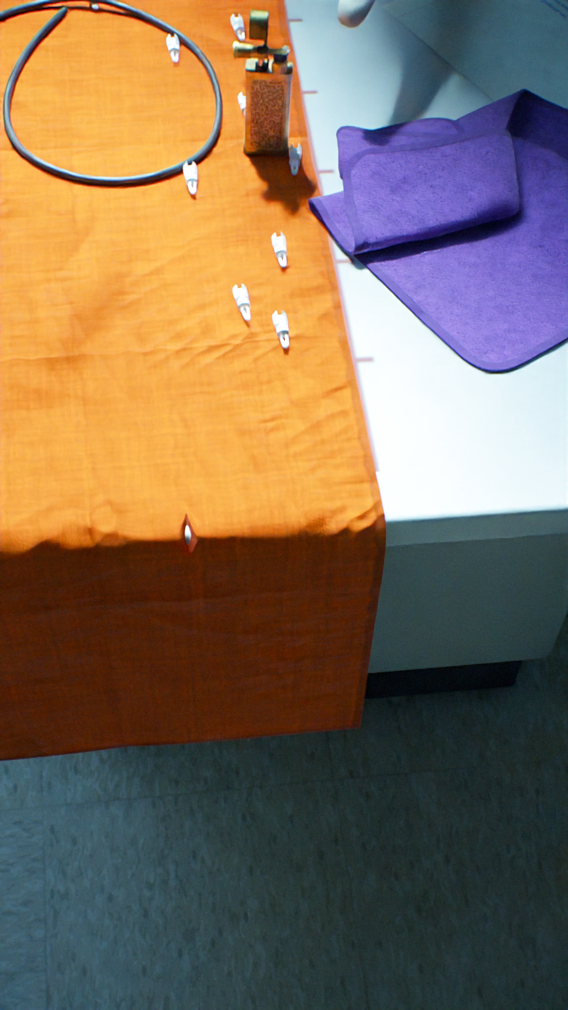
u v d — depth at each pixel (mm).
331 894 1371
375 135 787
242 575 661
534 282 742
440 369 706
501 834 1414
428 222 748
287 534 646
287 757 1455
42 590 653
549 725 1489
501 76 845
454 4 886
